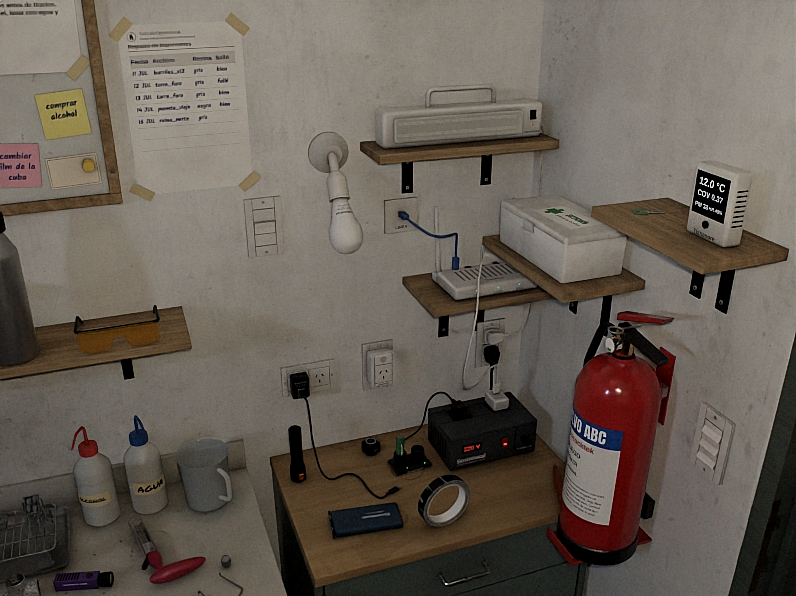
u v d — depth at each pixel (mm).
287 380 1623
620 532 1330
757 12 1005
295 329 1588
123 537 1444
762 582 1193
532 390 1793
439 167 1558
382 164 1511
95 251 1378
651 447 1285
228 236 1457
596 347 1326
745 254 997
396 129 1392
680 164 1198
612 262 1330
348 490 1579
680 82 1169
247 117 1379
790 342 1040
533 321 1739
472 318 1738
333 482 1604
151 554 1364
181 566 1337
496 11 1469
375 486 1592
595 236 1294
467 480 1609
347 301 1606
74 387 1465
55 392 1455
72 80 1242
